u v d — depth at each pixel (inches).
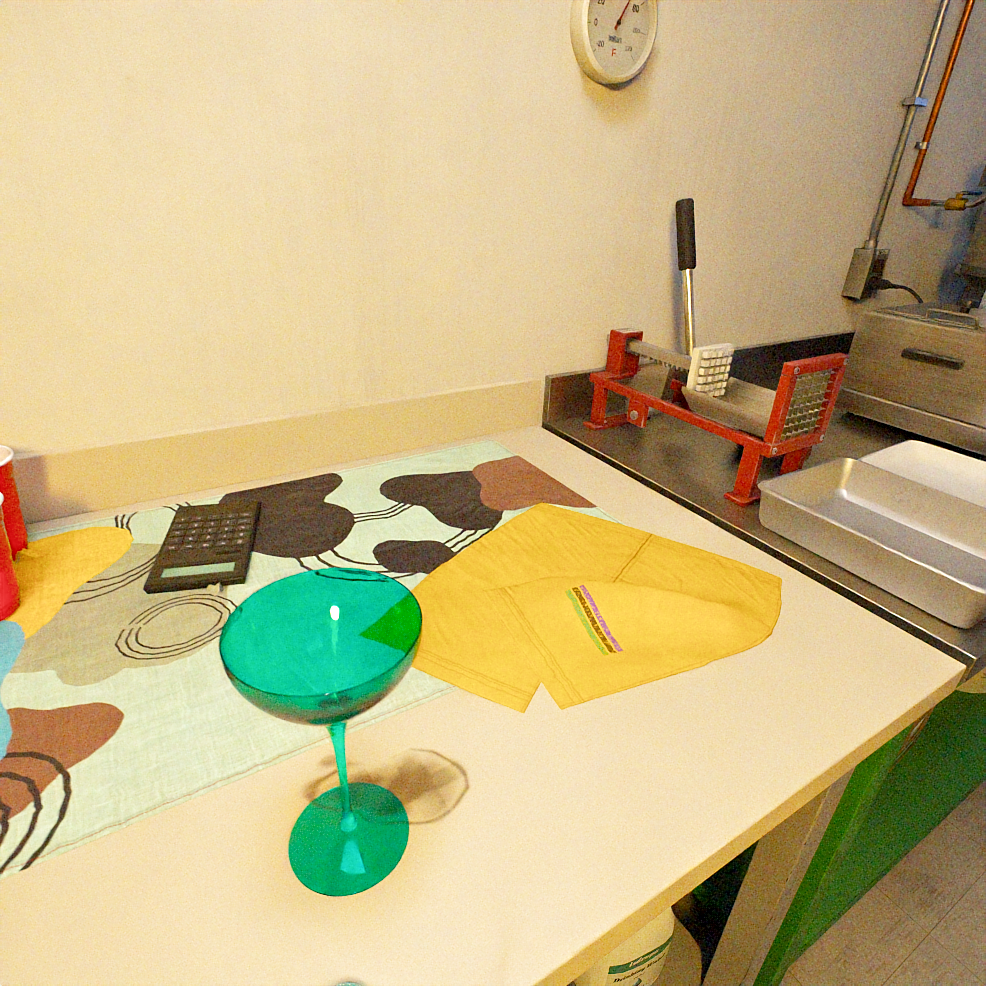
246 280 31.63
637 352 42.63
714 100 42.43
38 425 29.49
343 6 28.90
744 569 29.06
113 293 28.86
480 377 41.83
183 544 28.35
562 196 39.30
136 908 14.91
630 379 48.56
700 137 43.13
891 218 59.30
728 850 17.31
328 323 34.80
